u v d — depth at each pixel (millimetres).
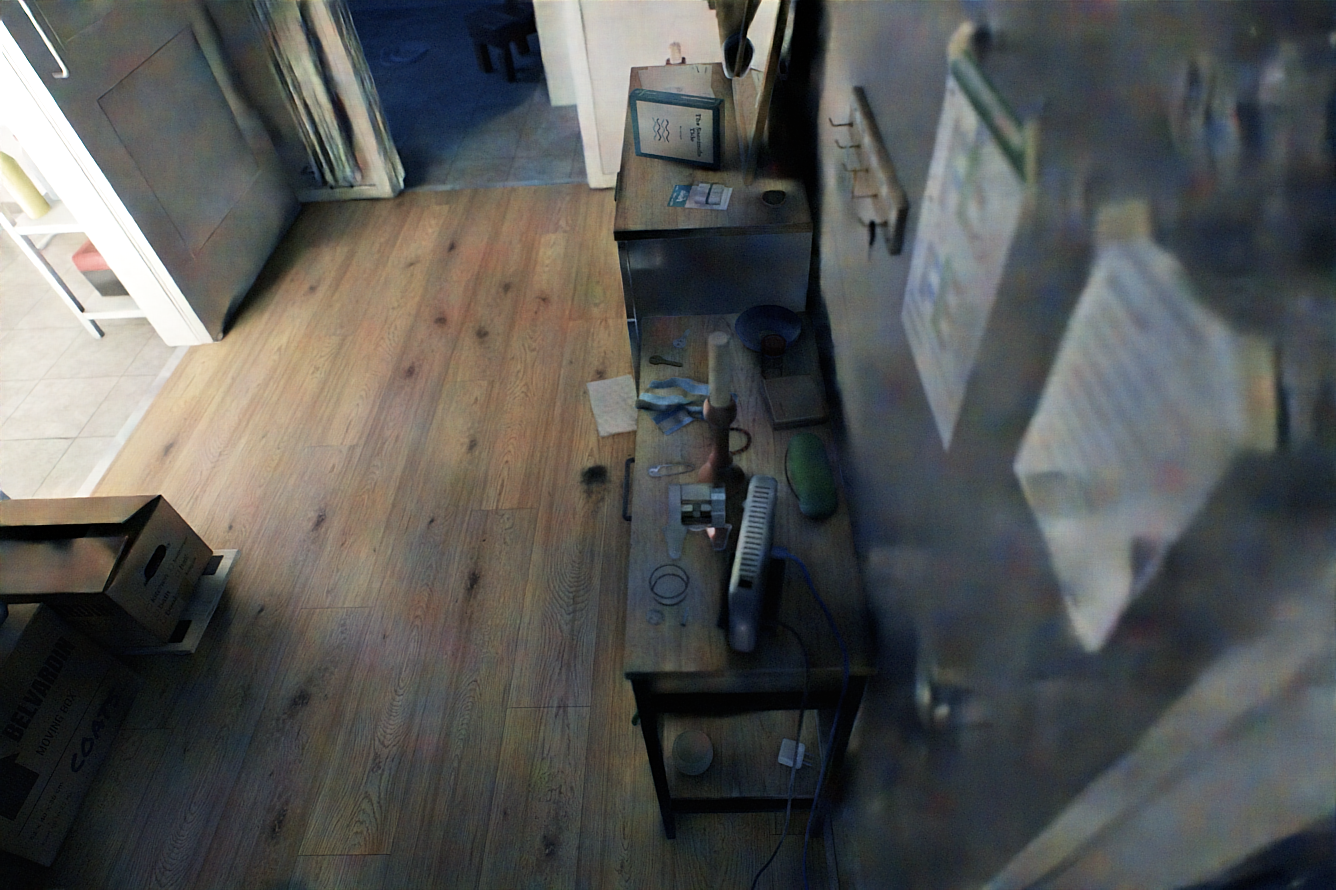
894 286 874
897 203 802
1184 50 342
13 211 3514
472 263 3054
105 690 1758
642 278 1482
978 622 635
